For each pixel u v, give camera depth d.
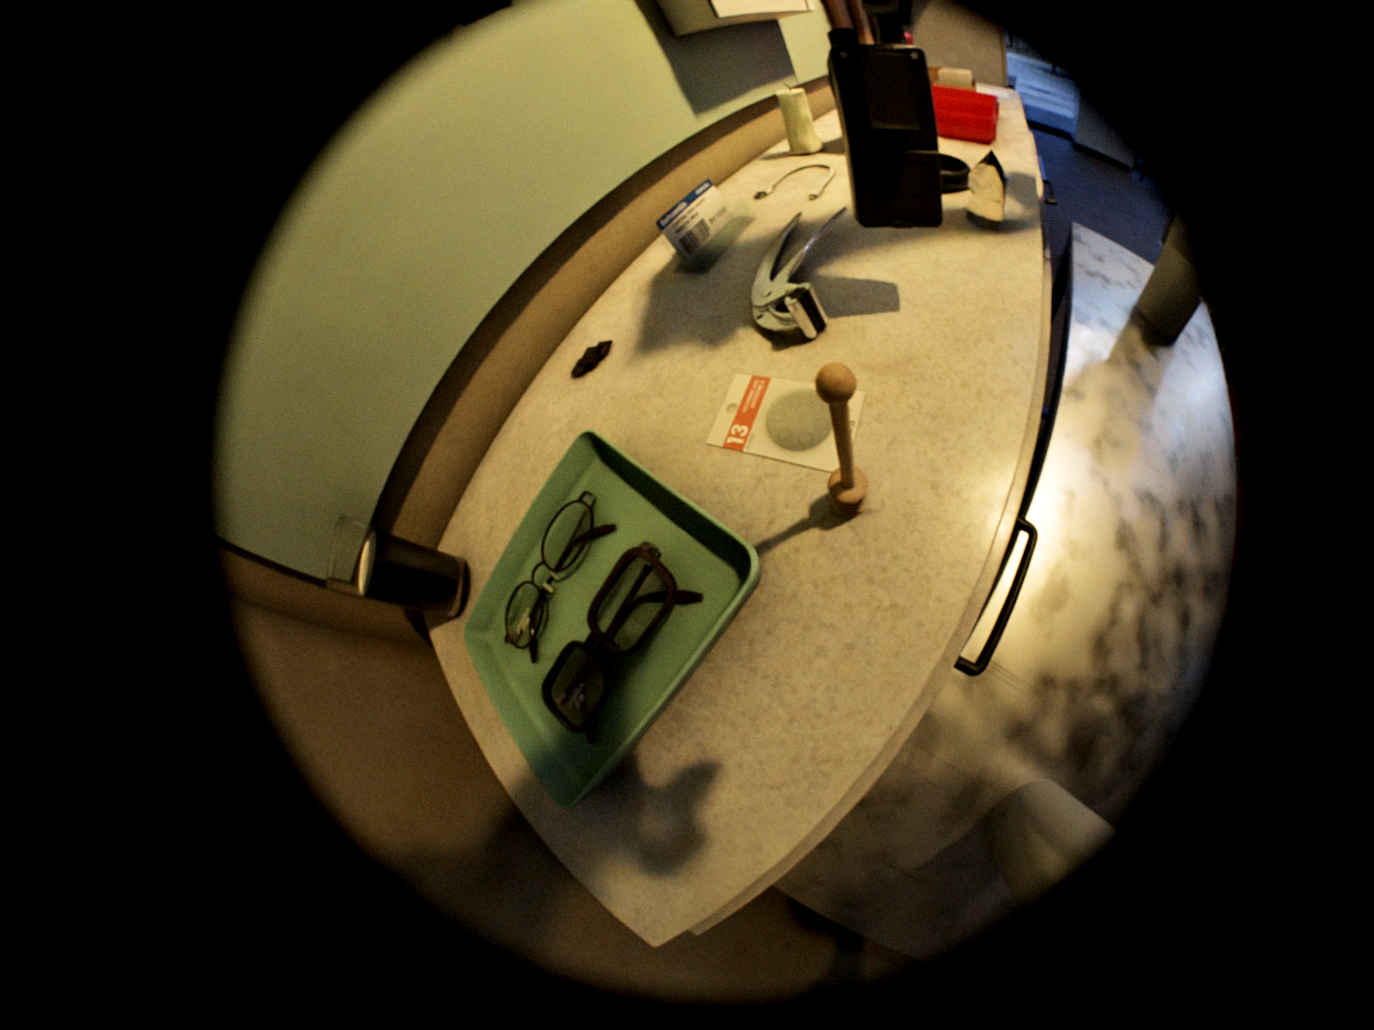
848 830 0.207
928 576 0.153
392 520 0.266
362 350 0.175
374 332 0.179
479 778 0.221
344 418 0.180
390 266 0.165
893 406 0.194
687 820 0.139
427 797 0.151
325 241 0.101
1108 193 1.018
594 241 0.336
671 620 0.188
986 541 0.147
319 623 0.190
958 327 0.196
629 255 0.383
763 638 0.171
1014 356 0.173
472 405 0.311
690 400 0.251
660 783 0.153
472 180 0.182
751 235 0.320
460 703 0.225
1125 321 0.256
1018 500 0.171
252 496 0.102
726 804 0.138
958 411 0.177
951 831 0.169
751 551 0.161
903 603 0.153
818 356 0.227
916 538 0.163
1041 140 1.499
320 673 0.150
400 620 0.295
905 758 0.222
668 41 0.201
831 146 0.383
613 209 0.330
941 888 0.136
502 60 0.114
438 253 0.196
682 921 0.102
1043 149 1.432
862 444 0.193
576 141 0.231
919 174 0.136
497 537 0.279
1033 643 0.216
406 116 0.092
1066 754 0.153
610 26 0.148
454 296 0.230
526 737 0.170
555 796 0.140
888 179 0.144
